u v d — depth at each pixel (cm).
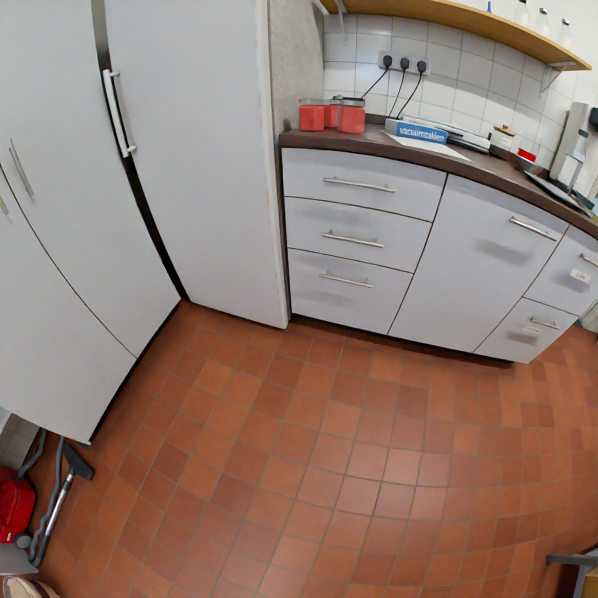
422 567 38.5
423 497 60.0
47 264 44.4
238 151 54.9
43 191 36.5
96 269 64.8
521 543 31.2
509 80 44.6
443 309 78.8
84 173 48.5
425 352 106.5
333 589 36.6
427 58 52.6
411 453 73.9
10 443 40.9
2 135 16.4
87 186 51.6
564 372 84.4
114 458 65.6
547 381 83.7
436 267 67.7
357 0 36.1
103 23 34.4
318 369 102.9
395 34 50.4
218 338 114.2
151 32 27.7
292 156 57.2
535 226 43.8
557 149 52.6
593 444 47.0
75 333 58.6
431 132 55.7
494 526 42.5
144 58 34.2
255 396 93.8
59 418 48.6
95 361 68.4
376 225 65.2
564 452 53.0
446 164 44.0
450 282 69.6
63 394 52.1
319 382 98.5
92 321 66.2
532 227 42.1
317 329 118.1
